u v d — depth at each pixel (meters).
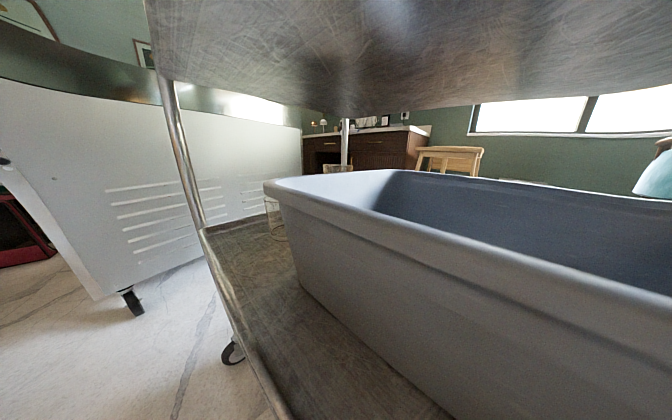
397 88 0.299
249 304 0.199
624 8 0.105
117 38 1.838
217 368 0.496
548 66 0.177
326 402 0.116
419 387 0.121
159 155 0.609
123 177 0.532
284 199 0.144
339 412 0.111
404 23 0.143
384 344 0.134
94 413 0.361
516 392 0.068
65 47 0.381
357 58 0.208
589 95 0.230
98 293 0.515
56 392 0.392
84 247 0.474
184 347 0.543
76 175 0.437
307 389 0.124
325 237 0.135
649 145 0.743
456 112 1.352
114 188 0.516
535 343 0.055
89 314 0.606
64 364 0.446
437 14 0.129
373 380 0.131
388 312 0.116
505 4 0.110
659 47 0.136
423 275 0.083
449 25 0.140
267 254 0.304
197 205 0.339
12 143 0.352
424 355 0.105
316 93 0.341
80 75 0.407
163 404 0.392
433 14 0.129
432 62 0.205
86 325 0.563
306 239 0.168
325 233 0.134
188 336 0.582
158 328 0.595
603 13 0.108
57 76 0.380
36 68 0.359
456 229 0.370
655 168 0.572
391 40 0.169
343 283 0.146
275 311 0.192
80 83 0.410
